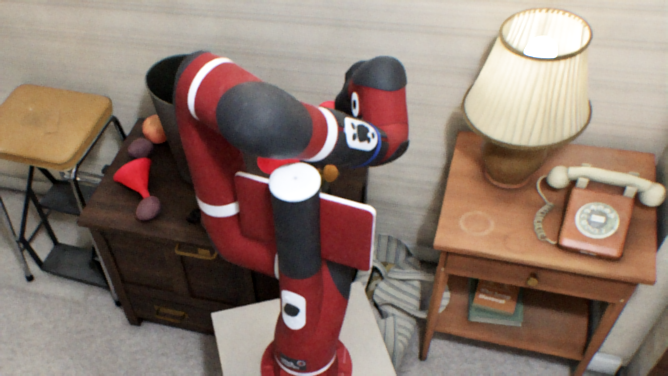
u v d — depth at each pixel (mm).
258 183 1181
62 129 2035
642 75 1605
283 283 1283
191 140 1173
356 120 1160
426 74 1796
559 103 1448
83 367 2303
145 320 2383
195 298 2091
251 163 1969
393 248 2158
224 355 1634
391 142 1253
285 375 1499
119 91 2227
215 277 1972
